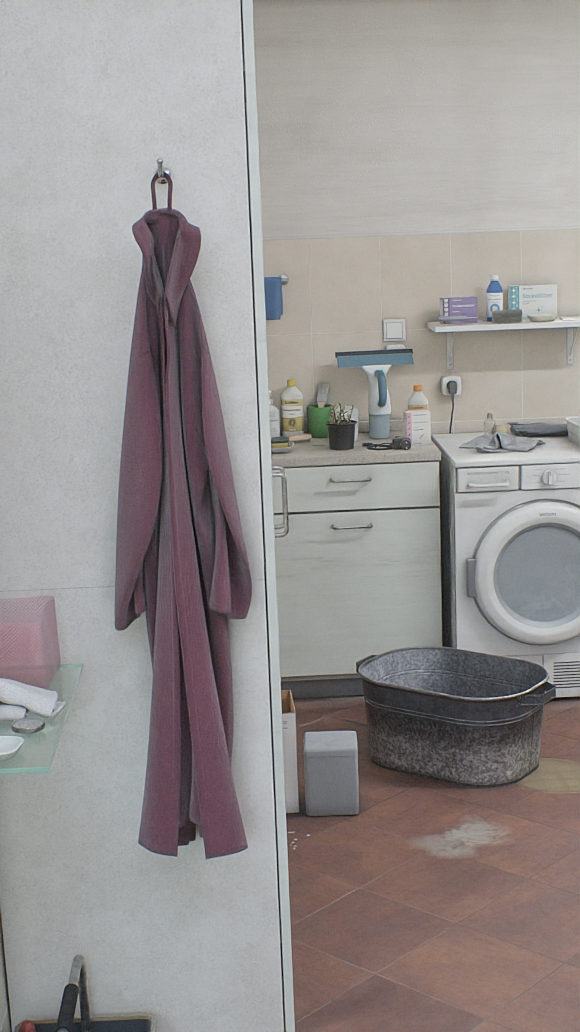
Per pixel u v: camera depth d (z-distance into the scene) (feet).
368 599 16.400
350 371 17.511
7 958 9.153
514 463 15.744
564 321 16.794
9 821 8.963
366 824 13.349
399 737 14.427
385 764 14.632
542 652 16.237
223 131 8.158
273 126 16.893
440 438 17.262
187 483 8.376
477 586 15.930
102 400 8.448
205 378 8.071
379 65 16.790
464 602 16.087
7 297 8.308
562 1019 10.020
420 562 16.332
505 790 13.985
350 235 17.177
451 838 12.980
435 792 14.012
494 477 15.782
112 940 9.150
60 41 8.028
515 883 12.070
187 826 8.752
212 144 8.171
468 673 15.263
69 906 9.093
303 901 11.911
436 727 14.129
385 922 11.505
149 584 8.394
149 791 8.492
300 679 16.643
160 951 9.177
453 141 16.995
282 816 9.022
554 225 17.234
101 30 8.023
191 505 8.432
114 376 8.421
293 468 16.065
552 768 14.468
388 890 12.043
